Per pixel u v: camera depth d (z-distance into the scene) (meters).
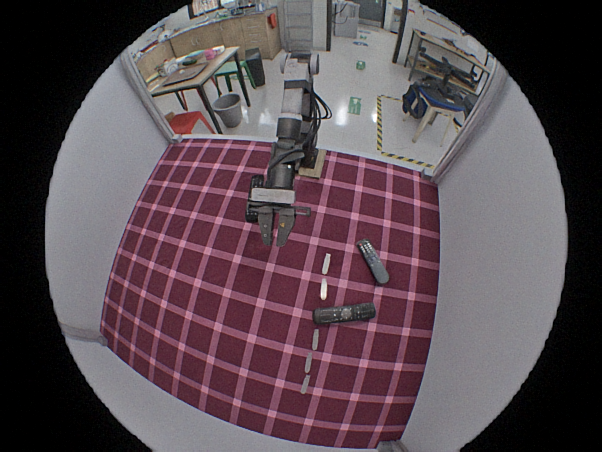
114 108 0.486
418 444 0.350
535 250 0.241
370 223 0.725
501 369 0.237
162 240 0.726
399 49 2.149
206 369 0.569
